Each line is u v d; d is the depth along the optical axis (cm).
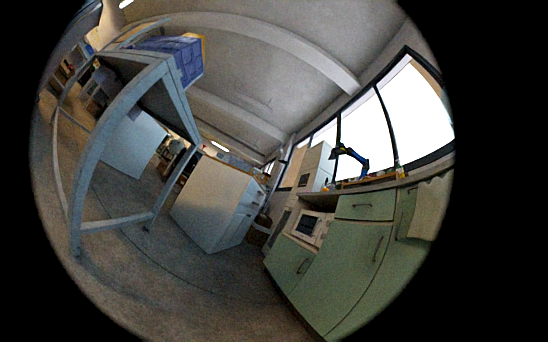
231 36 200.3
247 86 322.7
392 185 23.0
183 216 97.9
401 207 14.2
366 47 78.8
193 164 221.4
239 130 573.7
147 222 54.1
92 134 13.3
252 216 135.6
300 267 43.6
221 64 288.6
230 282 47.4
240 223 109.3
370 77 98.6
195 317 12.5
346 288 13.2
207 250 74.6
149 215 51.3
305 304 20.2
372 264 12.2
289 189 241.3
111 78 37.9
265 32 140.6
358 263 18.6
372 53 77.9
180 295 21.9
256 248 136.1
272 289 48.3
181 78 36.3
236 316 18.8
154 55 22.7
